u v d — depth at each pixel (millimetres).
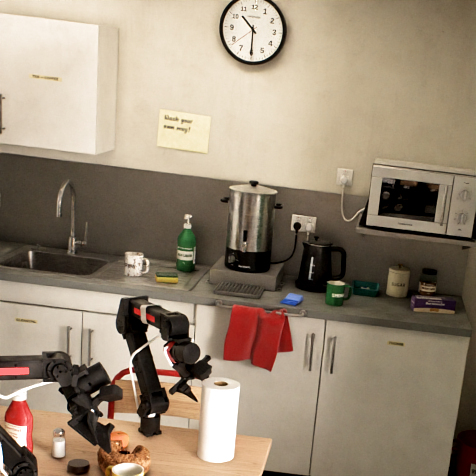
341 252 4141
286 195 4273
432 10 4012
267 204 3975
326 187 4264
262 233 4004
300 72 4113
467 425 4594
